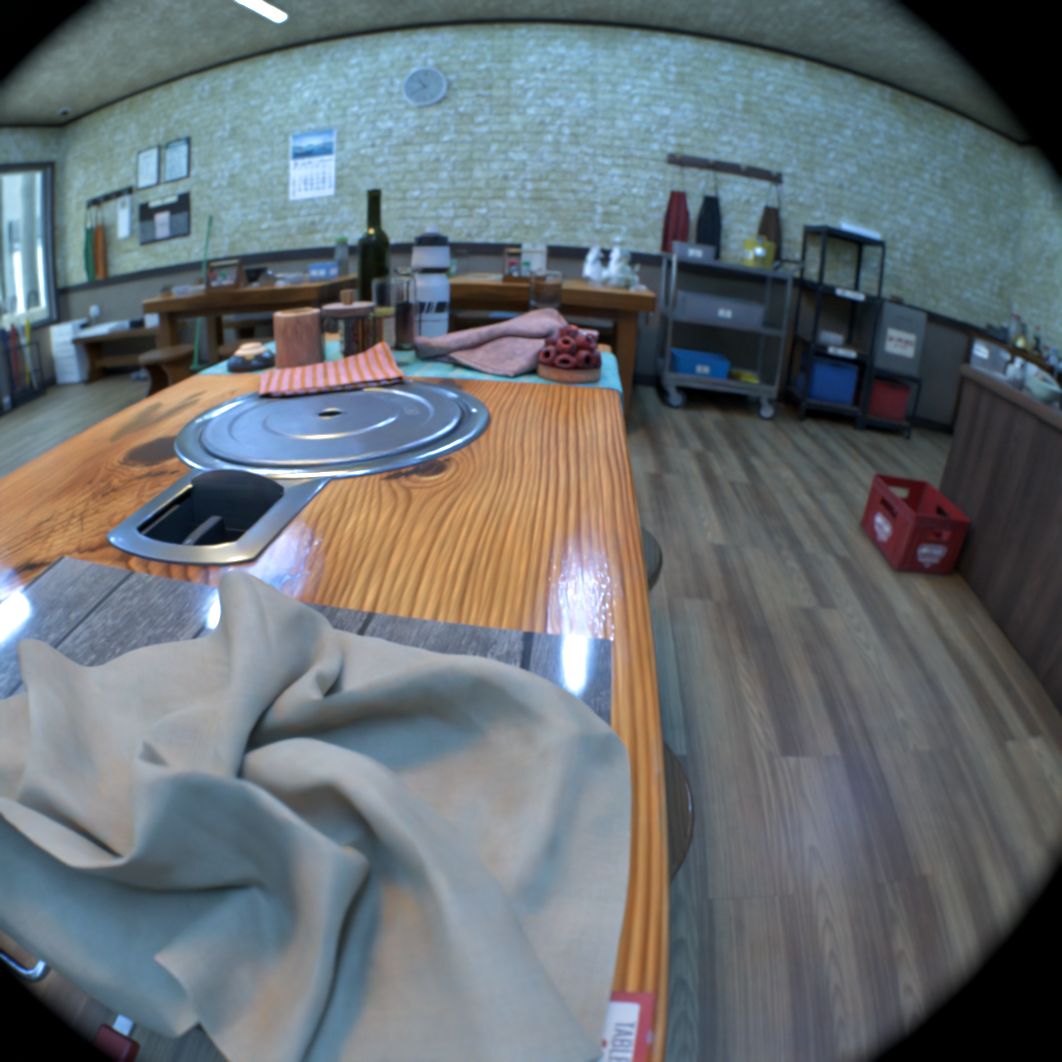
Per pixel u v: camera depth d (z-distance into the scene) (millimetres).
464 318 3452
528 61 2889
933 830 823
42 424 3114
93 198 3588
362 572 382
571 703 244
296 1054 107
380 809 172
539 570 390
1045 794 801
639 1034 130
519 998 122
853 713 1166
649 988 147
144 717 243
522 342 898
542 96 3003
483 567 392
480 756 243
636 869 194
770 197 3063
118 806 189
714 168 3035
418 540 422
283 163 3400
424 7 2521
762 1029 550
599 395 791
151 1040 478
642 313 2669
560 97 2993
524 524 448
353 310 858
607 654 313
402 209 3496
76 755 195
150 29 2057
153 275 3880
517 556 406
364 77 3046
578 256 3468
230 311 2868
